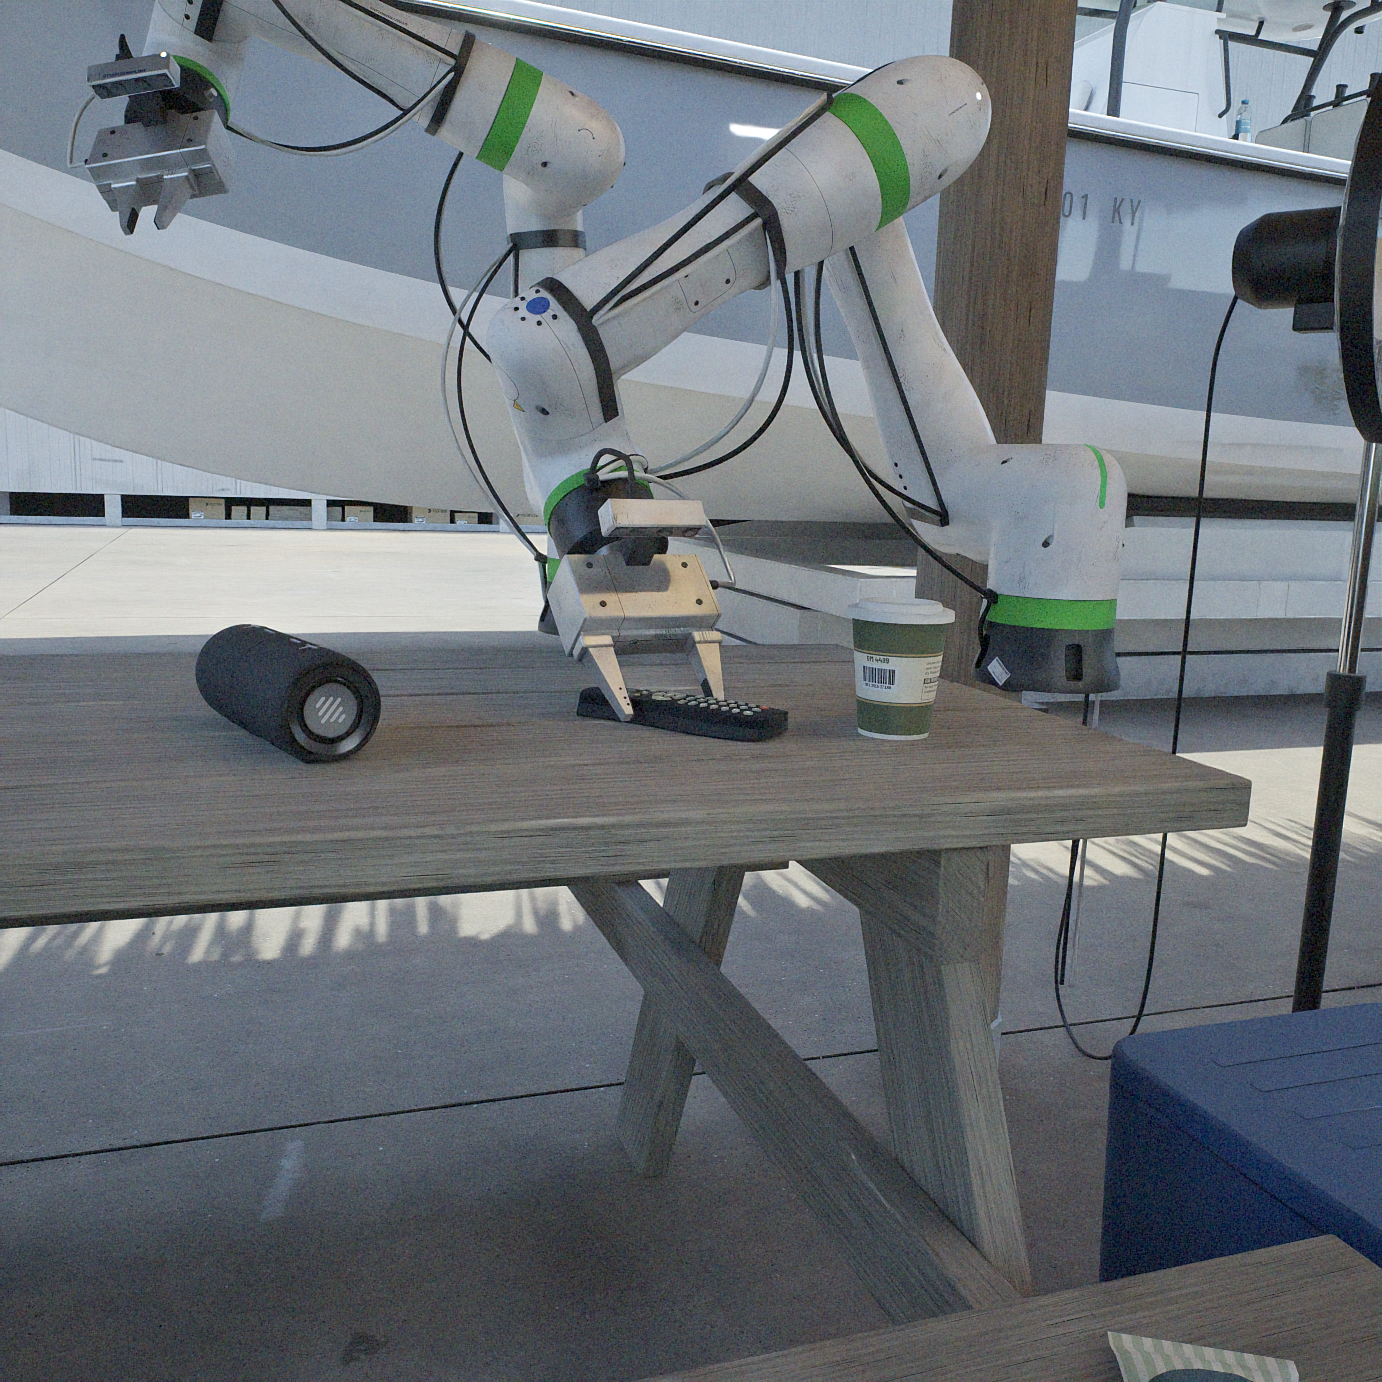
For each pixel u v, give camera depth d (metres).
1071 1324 0.790
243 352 3.869
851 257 1.373
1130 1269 1.225
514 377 1.085
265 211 3.575
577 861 0.788
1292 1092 1.163
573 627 1.089
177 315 3.777
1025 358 1.843
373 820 0.765
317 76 3.460
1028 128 1.782
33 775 0.841
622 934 1.667
